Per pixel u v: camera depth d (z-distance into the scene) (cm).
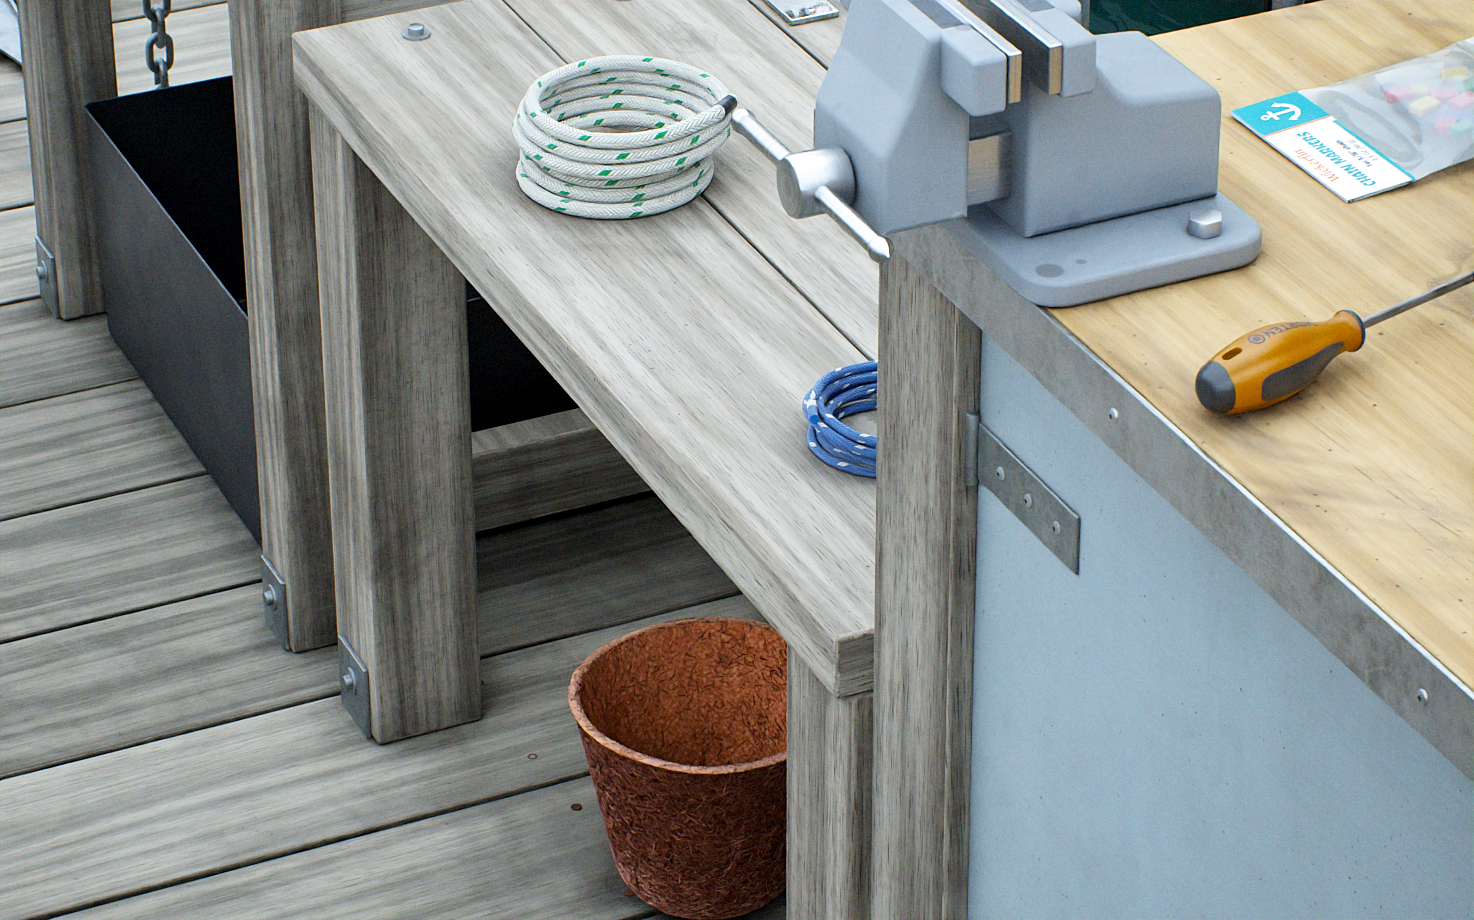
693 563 363.3
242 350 356.7
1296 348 194.4
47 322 401.4
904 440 229.6
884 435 231.9
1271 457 191.6
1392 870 193.5
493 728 341.6
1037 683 223.9
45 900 321.8
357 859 326.3
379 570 332.3
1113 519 212.1
